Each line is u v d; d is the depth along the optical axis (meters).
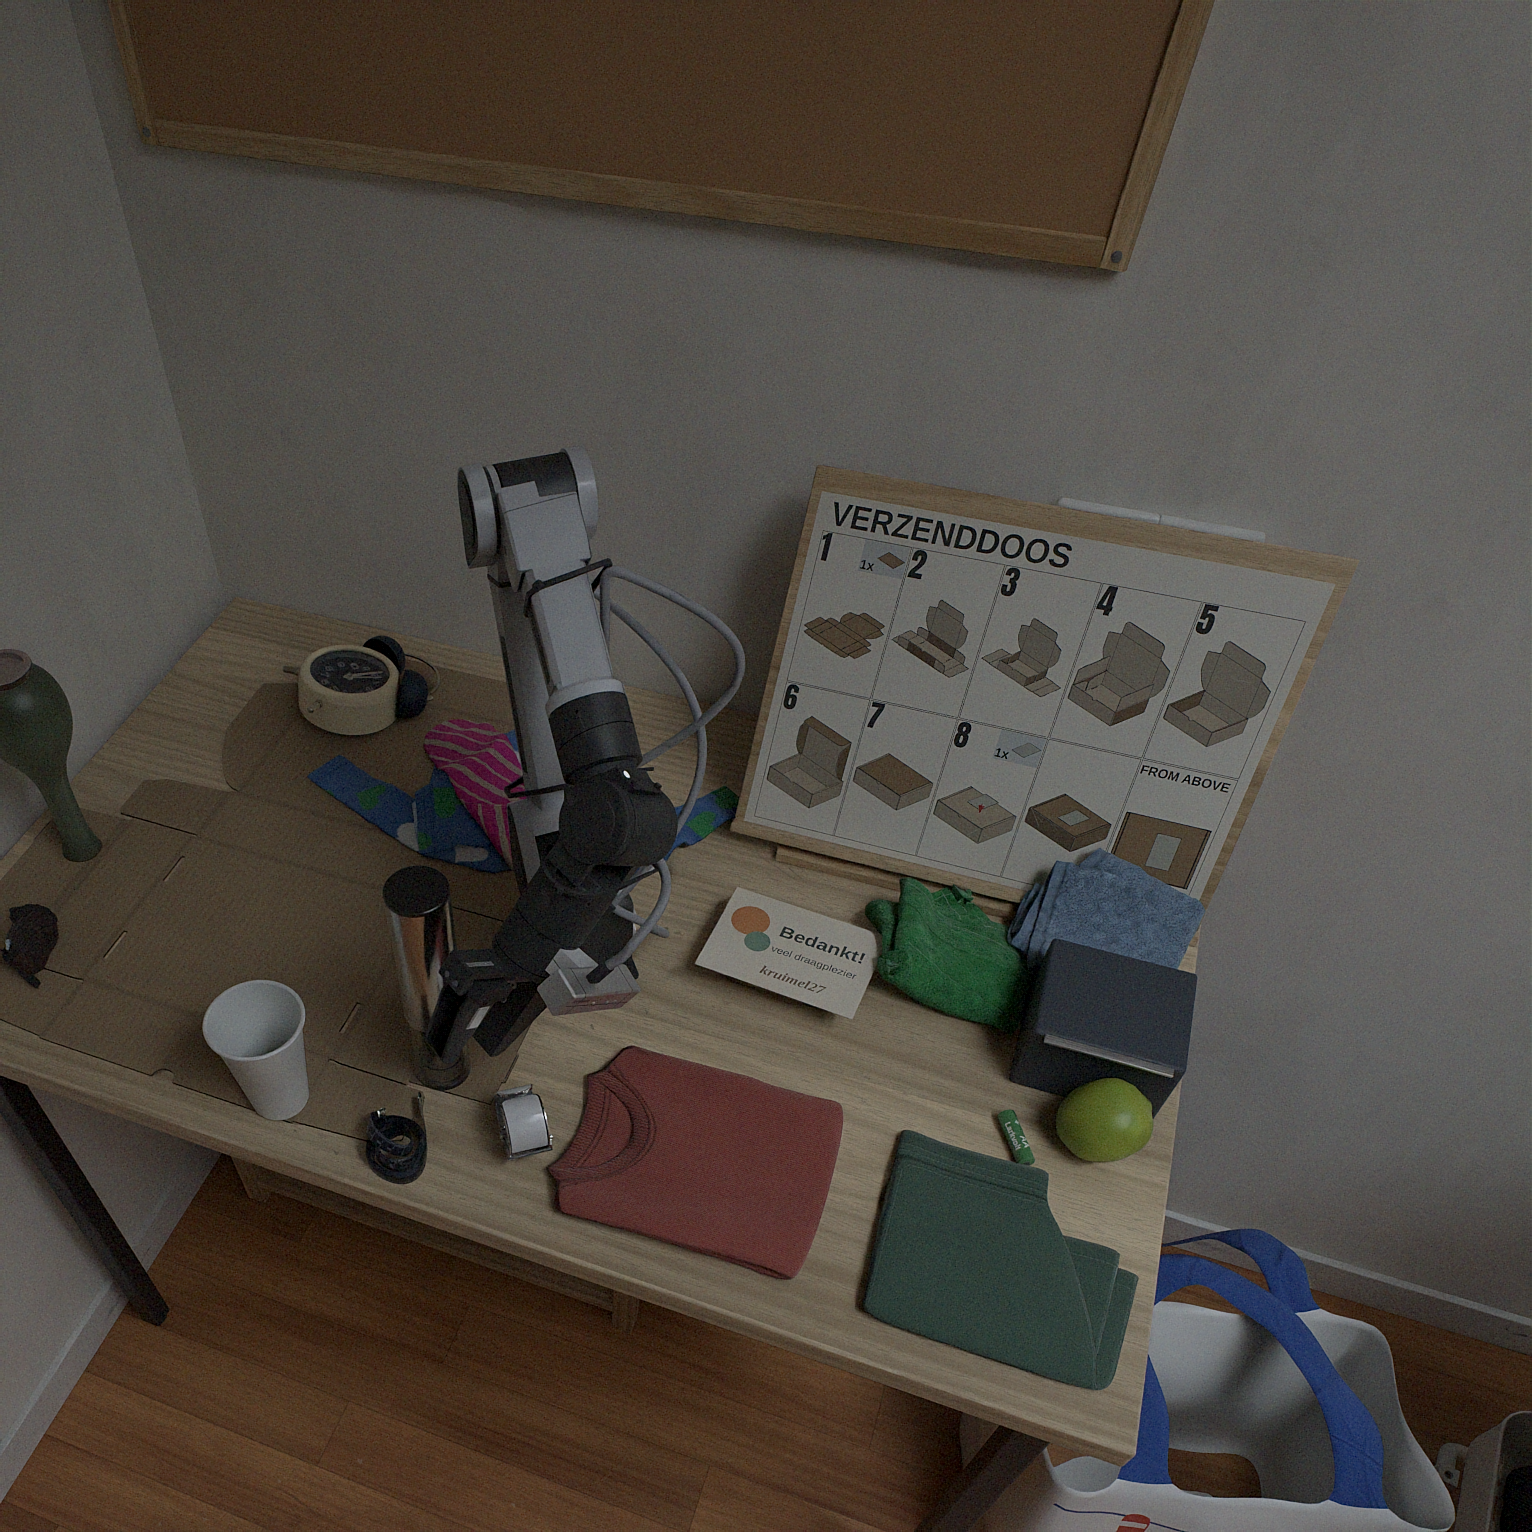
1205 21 0.798
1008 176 0.902
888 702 1.140
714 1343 1.733
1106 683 1.073
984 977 1.099
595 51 0.938
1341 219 0.859
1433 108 0.799
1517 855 1.163
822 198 0.956
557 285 1.091
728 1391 1.692
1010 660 1.091
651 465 1.187
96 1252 1.595
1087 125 0.863
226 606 1.539
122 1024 1.129
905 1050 1.092
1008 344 0.994
